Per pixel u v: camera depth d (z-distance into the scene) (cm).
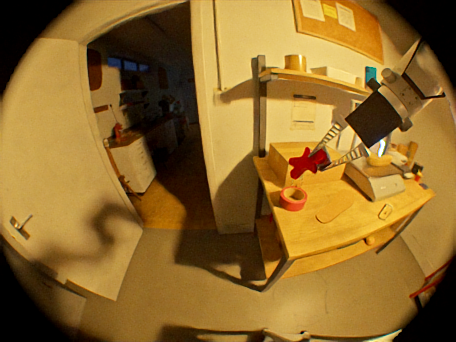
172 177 238.6
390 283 50.8
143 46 184.4
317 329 45.8
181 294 83.0
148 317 59.6
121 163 164.1
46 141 38.7
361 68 55.3
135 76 208.9
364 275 71.5
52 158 44.3
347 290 66.3
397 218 34.6
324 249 35.1
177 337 48.8
